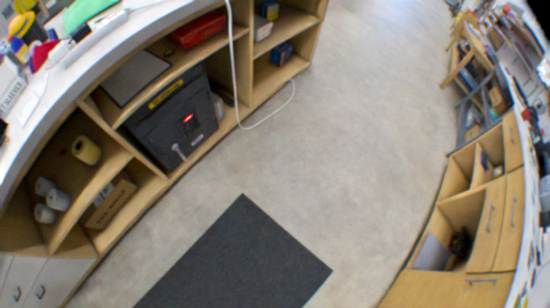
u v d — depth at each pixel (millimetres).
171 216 1117
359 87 1397
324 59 1486
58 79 317
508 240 280
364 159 1210
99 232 965
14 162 262
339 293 972
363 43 1599
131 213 1001
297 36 1185
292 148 1233
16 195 537
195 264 1035
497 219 395
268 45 852
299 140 1249
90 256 844
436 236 935
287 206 1129
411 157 1216
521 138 312
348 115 1311
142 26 349
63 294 776
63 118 364
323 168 1193
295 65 1299
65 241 730
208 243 1070
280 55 1191
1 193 249
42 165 687
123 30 352
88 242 919
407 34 1780
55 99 296
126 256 1042
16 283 396
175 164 1038
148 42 421
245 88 1038
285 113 1310
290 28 905
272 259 1041
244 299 975
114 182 877
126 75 591
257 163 1206
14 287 386
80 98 375
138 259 1039
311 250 1054
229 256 1049
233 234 1082
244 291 989
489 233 415
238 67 925
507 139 452
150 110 650
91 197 639
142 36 366
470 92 1189
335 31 1641
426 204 1108
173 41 615
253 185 1167
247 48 765
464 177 1050
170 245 1068
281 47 1195
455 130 1308
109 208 919
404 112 1337
